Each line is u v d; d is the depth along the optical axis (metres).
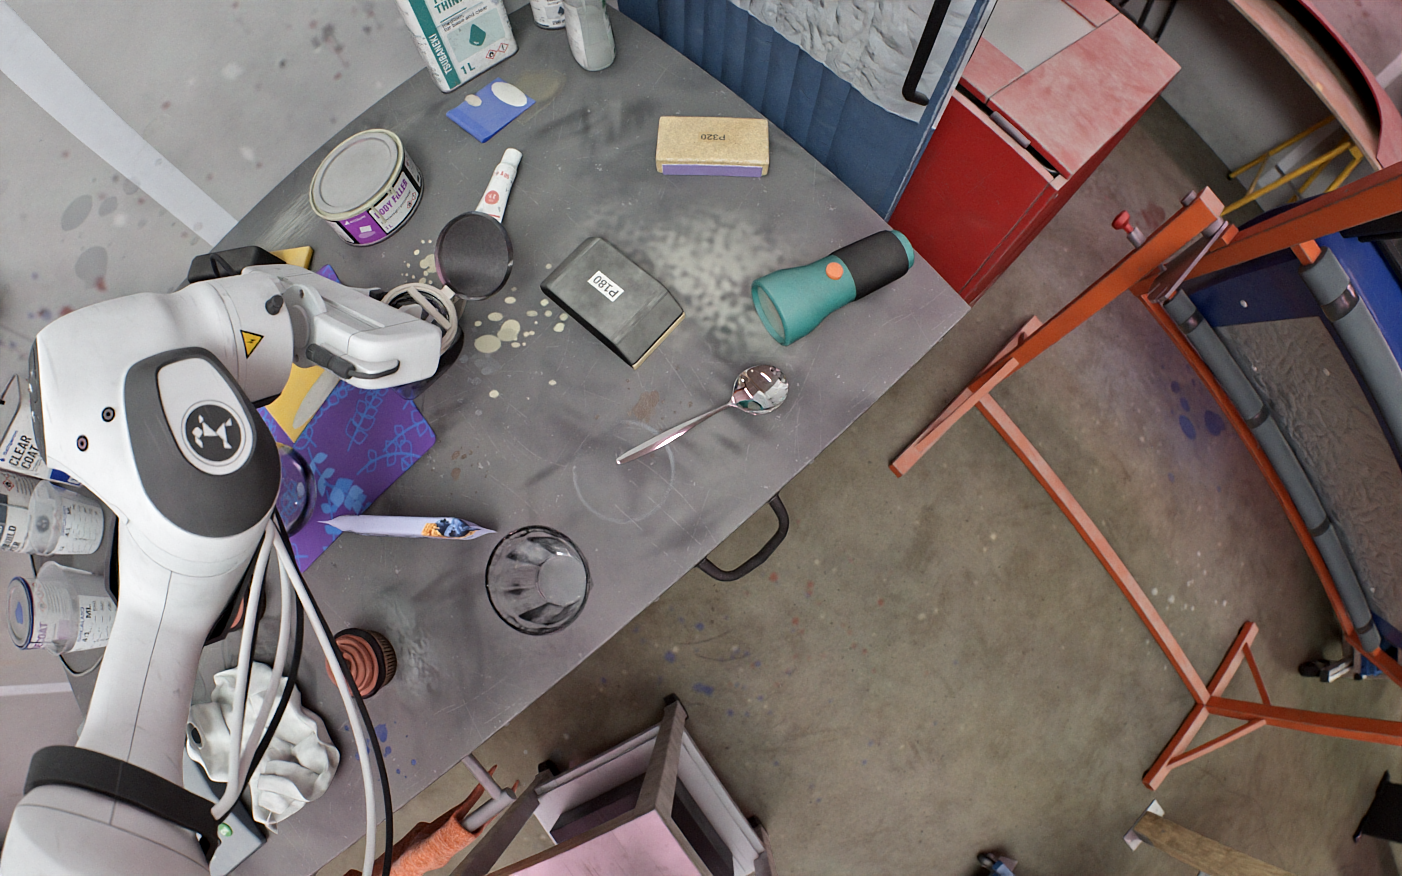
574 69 0.621
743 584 1.377
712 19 0.583
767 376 0.534
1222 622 1.340
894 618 1.360
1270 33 0.921
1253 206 1.683
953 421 1.315
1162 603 1.358
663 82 0.615
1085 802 1.241
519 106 0.606
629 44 0.630
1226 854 0.855
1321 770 1.199
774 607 1.366
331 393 0.530
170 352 0.227
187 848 0.142
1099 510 1.416
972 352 1.505
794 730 1.303
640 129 0.598
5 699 0.578
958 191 0.640
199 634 0.266
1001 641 1.345
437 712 0.471
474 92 0.615
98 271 0.441
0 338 0.351
